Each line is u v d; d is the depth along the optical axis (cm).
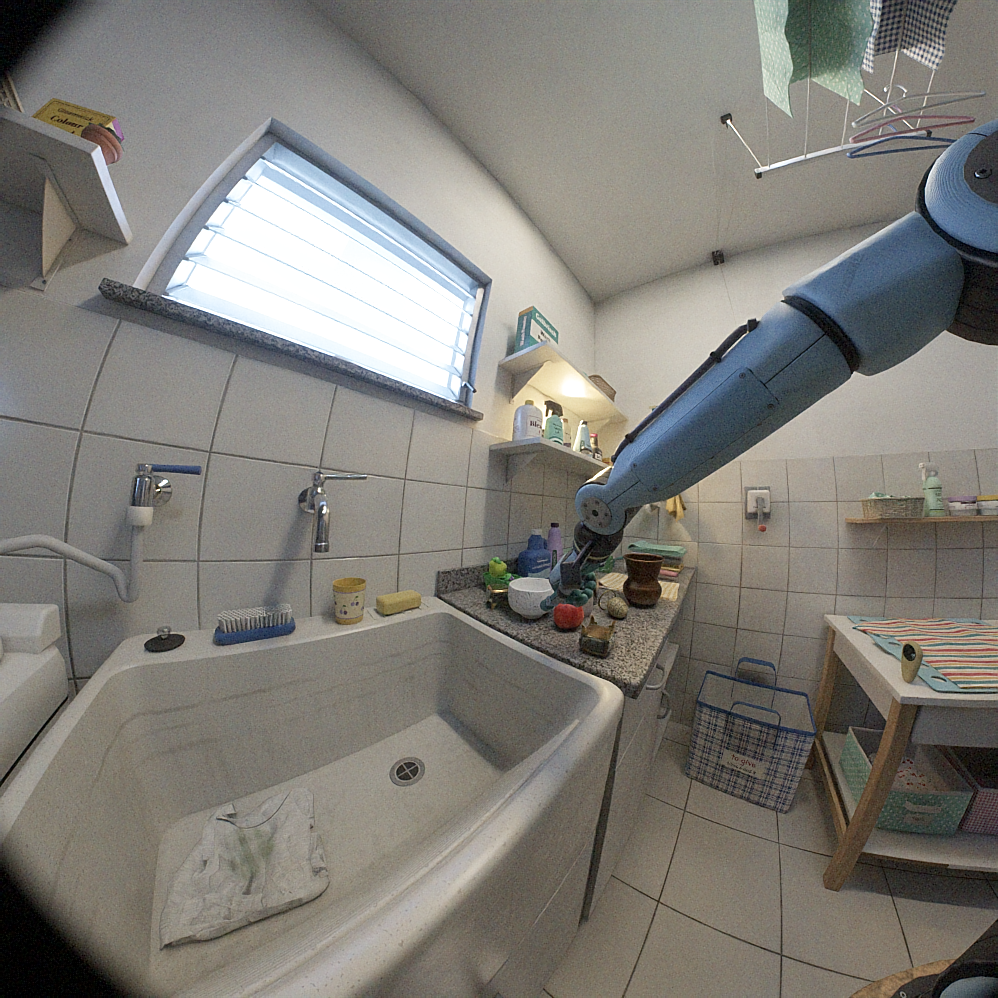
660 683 45.6
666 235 110.6
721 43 30.2
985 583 40.3
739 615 95.9
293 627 33.2
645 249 121.4
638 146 69.8
